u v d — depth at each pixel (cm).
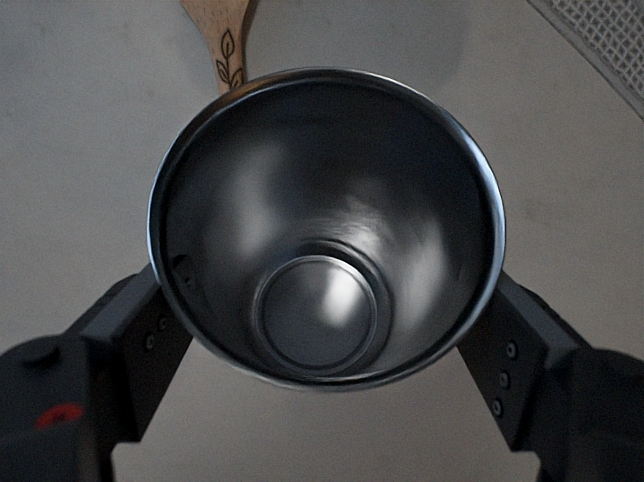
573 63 27.0
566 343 6.4
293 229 17.9
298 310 18.9
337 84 10.3
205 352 26.7
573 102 27.3
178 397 26.9
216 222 12.5
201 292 10.8
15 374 5.1
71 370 5.2
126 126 24.7
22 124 24.0
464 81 26.4
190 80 24.7
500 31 26.3
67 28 23.7
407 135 10.9
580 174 28.0
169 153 9.0
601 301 29.2
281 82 10.0
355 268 19.8
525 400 6.6
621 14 26.7
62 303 25.4
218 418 27.3
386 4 25.4
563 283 28.8
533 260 28.3
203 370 26.8
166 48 24.4
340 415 28.2
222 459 27.7
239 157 11.5
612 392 5.1
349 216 16.6
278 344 18.3
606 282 29.1
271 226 16.6
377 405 28.3
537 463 30.2
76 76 24.0
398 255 15.8
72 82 24.1
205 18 23.3
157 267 8.0
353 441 28.5
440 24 25.9
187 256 9.4
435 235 12.2
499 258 8.3
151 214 8.4
